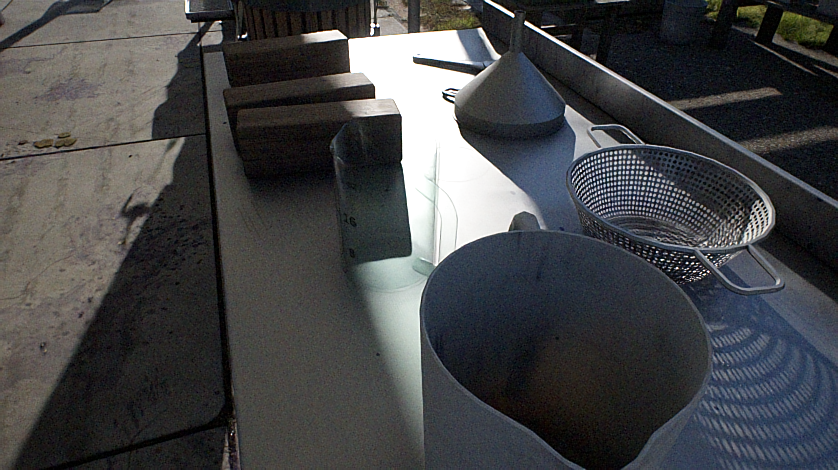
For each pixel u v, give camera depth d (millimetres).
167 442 1326
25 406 1401
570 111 855
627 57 3634
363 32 1552
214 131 781
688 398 243
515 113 766
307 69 906
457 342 330
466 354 344
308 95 723
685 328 262
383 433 396
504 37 1114
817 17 3185
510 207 635
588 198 654
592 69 861
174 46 3673
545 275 321
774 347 468
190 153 2487
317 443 389
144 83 3145
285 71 891
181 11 4357
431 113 841
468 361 349
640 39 3953
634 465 192
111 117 2777
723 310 504
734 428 404
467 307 320
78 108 2858
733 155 641
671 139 730
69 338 1587
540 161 725
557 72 956
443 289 290
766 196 528
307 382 432
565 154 741
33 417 1376
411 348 461
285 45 875
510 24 1081
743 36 4049
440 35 1158
